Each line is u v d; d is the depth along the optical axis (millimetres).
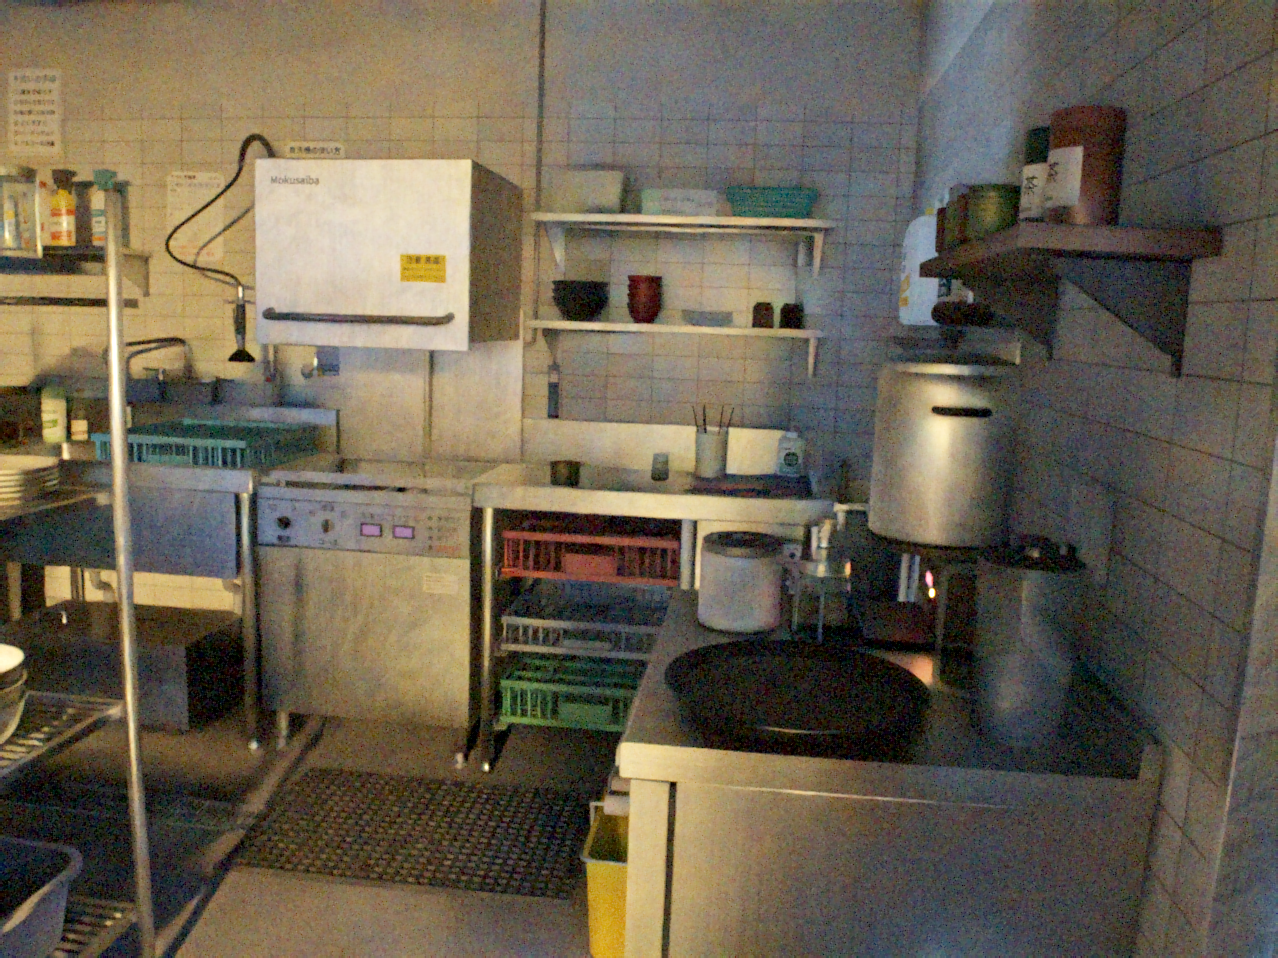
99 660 3078
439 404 3405
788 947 1130
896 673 1335
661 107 3226
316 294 2784
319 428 3452
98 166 3479
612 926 2065
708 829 1122
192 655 3079
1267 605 867
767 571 1531
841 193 3198
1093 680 1247
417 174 2704
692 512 2739
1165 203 1130
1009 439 1471
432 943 2120
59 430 3502
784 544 2728
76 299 3552
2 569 3408
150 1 3375
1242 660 886
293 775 2874
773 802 1108
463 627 2880
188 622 3248
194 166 3438
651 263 3300
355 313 2778
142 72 3413
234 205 3440
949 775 1080
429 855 2455
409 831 2567
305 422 3455
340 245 2756
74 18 3415
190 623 3239
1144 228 987
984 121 2138
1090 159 1032
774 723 1178
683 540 2773
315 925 2163
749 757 1104
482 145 3311
